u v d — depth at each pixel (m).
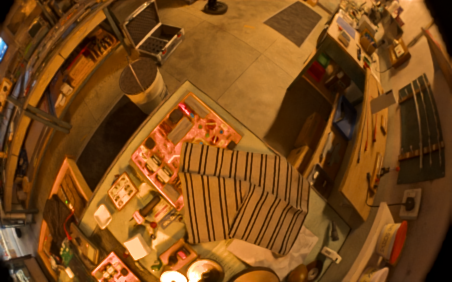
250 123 1.336
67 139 1.189
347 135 0.833
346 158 0.760
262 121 1.347
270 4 1.836
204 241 0.398
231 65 1.462
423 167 0.156
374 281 0.097
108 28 1.271
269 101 1.397
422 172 0.156
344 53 0.709
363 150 0.430
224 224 0.413
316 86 1.135
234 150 0.452
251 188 0.429
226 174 0.445
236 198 0.431
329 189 0.730
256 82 1.434
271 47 1.567
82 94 1.316
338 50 0.733
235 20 1.647
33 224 0.805
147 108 1.166
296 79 1.243
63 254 0.304
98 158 1.180
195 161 0.428
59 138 1.179
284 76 1.479
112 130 1.248
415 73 0.242
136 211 0.382
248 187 0.425
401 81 0.393
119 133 1.247
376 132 0.440
